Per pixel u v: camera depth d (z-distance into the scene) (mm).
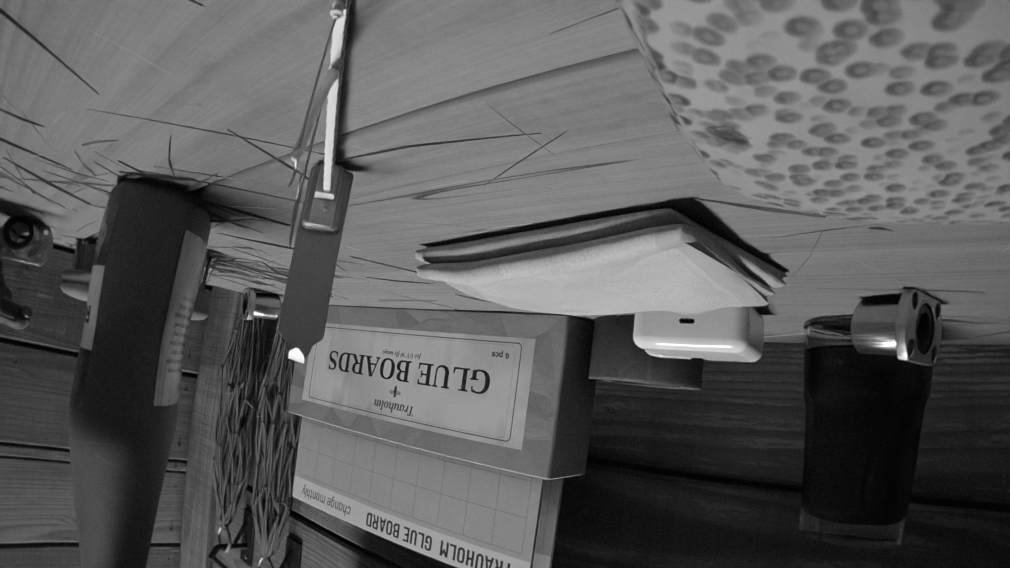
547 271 207
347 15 96
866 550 375
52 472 870
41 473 852
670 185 161
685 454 497
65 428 901
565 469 441
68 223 350
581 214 200
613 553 514
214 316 1139
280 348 823
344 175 179
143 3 94
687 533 475
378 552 709
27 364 851
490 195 193
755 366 476
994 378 344
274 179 203
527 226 224
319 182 171
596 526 533
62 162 204
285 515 789
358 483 555
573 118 130
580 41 99
